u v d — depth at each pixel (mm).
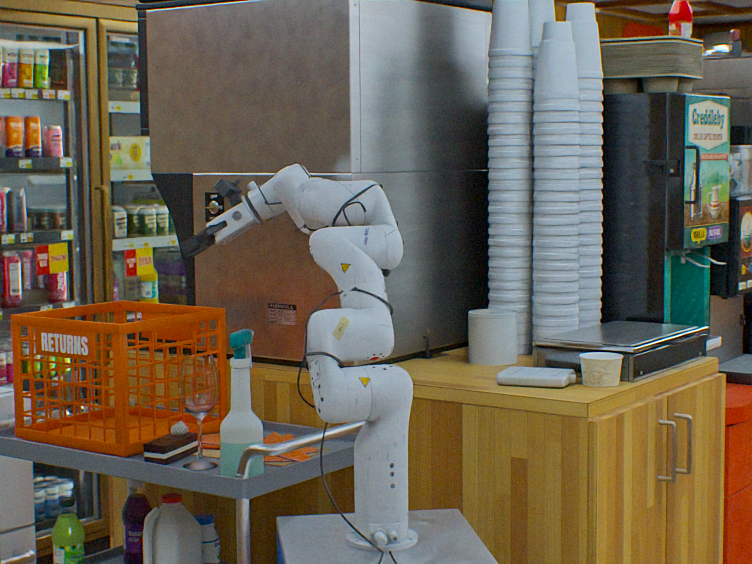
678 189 3155
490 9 3328
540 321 3120
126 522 3082
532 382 2738
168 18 3163
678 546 2925
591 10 3154
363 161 2921
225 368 2999
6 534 3586
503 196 3145
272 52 2988
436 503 2796
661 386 2854
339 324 2311
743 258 3458
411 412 2813
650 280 3216
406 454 2335
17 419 2922
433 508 2801
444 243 3206
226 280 3125
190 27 3124
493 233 3171
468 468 2742
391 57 2989
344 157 2896
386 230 2477
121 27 4820
